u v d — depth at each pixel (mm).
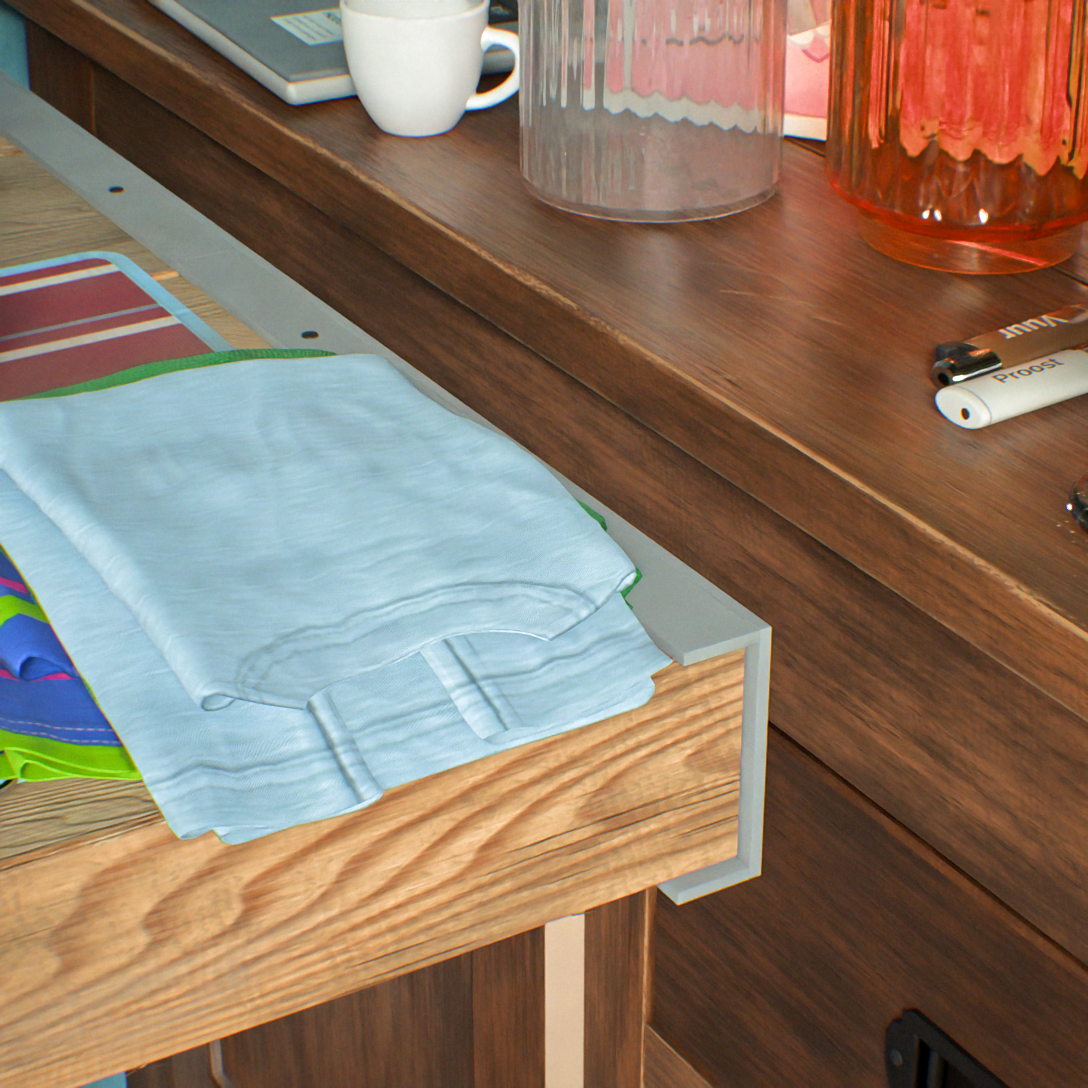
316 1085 1487
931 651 861
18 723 700
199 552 748
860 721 908
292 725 710
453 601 751
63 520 751
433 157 1116
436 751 719
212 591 733
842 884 945
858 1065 965
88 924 687
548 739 746
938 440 869
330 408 828
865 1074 963
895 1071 940
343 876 727
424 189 1081
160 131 1337
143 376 859
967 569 798
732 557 955
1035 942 851
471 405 1106
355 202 1108
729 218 1051
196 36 1278
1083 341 926
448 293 1055
